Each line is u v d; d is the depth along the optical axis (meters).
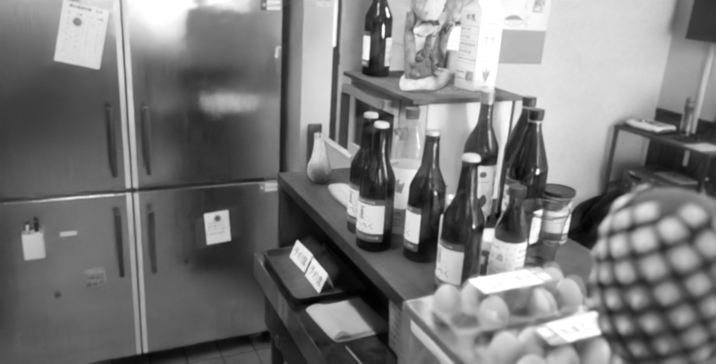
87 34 2.211
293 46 2.611
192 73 2.400
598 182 4.290
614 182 4.184
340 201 1.496
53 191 2.333
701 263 0.526
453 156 1.464
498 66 3.652
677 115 4.136
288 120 2.753
